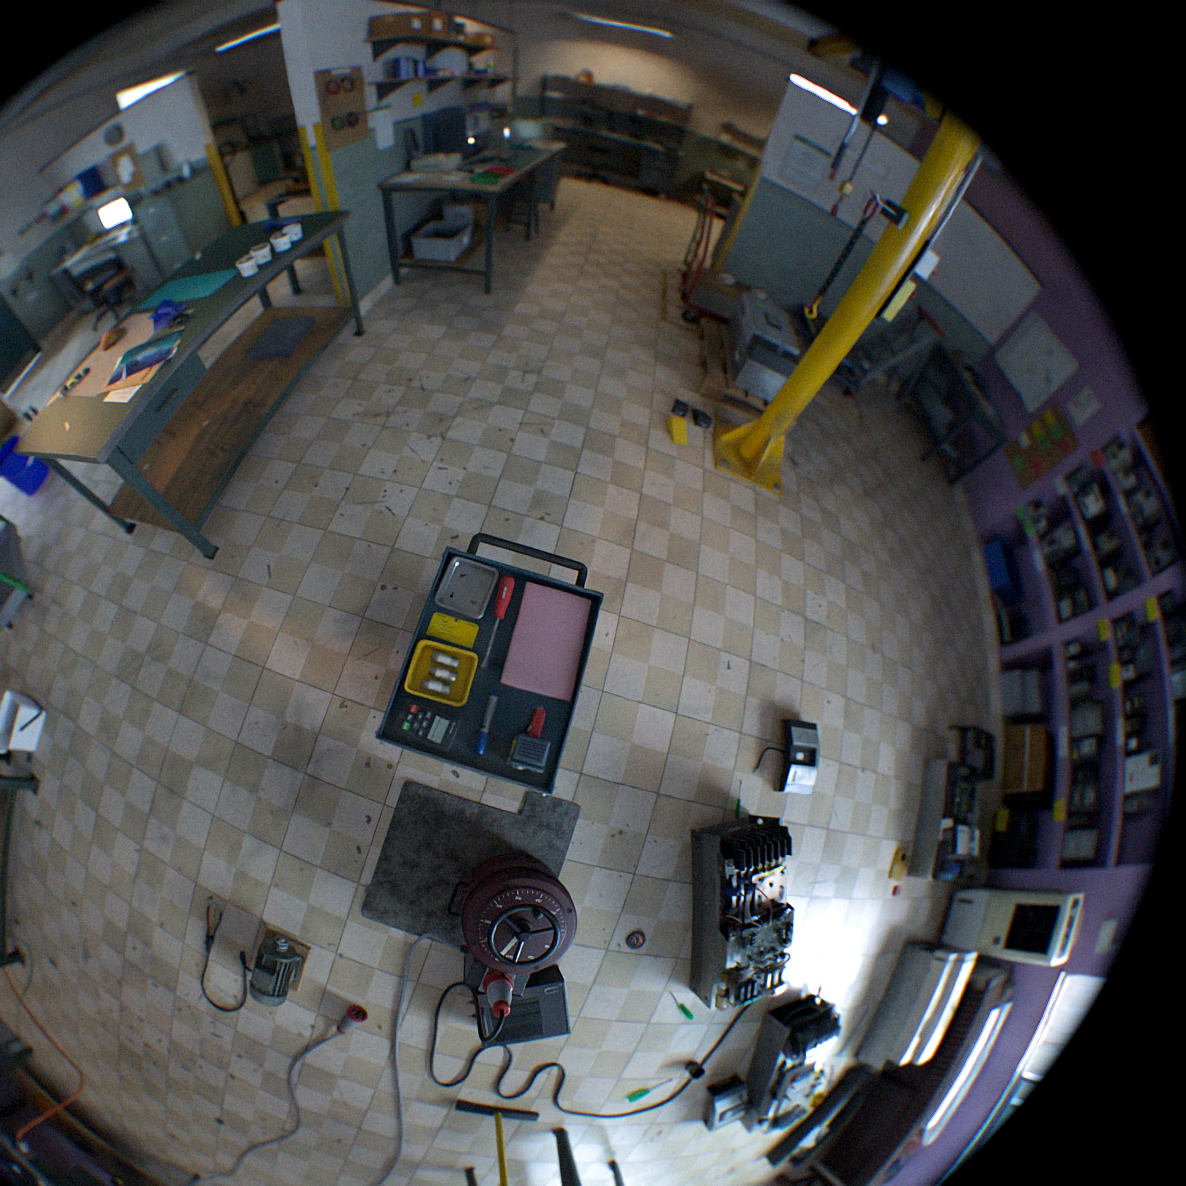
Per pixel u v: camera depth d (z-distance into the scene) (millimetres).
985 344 1140
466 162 1627
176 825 1316
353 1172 831
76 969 1050
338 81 686
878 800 1337
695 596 1600
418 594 1586
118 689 1460
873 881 1224
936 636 1574
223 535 1663
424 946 1230
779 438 1637
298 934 1225
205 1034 1045
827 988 1082
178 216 1697
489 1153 908
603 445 1809
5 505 1798
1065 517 886
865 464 1908
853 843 1289
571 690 882
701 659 1526
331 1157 860
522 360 1979
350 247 1653
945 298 1142
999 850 991
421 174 1501
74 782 1331
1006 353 955
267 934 1199
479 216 2258
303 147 981
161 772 1372
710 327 1989
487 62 1113
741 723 1455
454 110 1337
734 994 917
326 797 1375
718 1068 1011
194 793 1357
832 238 1423
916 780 1350
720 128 2050
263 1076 1003
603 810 1372
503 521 1679
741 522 1712
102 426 887
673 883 1289
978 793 1289
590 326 2106
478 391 1898
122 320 1102
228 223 2181
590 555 1641
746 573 1637
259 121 2675
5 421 1968
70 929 1115
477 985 952
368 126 1065
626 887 1291
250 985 1038
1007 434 1223
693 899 1258
